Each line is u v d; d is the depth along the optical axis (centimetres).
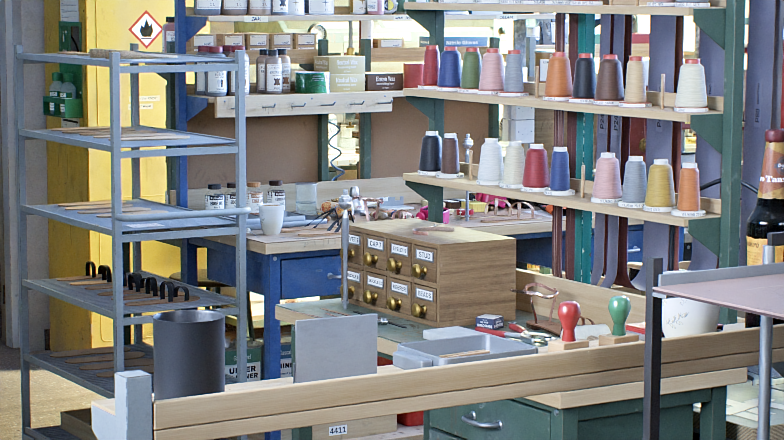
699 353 234.4
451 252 443.0
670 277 216.5
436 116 491.0
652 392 217.4
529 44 727.1
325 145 683.7
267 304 598.5
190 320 210.3
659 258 215.9
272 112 639.5
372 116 696.5
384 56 696.4
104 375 611.3
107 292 616.8
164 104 845.3
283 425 203.8
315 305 474.9
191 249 647.5
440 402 214.4
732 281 219.3
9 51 870.6
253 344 657.3
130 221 568.6
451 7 463.1
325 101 650.0
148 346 663.5
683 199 398.4
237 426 200.8
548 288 446.3
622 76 463.8
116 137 569.9
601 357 226.2
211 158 663.2
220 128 663.8
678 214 398.0
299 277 602.5
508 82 450.2
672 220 397.1
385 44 698.7
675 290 212.7
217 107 628.3
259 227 621.0
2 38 872.4
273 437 603.3
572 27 457.0
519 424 394.2
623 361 228.1
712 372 396.7
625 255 472.3
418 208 683.6
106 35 827.0
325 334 214.3
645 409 218.3
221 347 205.5
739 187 397.0
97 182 832.2
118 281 575.4
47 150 869.7
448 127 714.8
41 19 864.9
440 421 420.2
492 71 456.7
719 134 396.1
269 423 202.9
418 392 212.7
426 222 482.2
